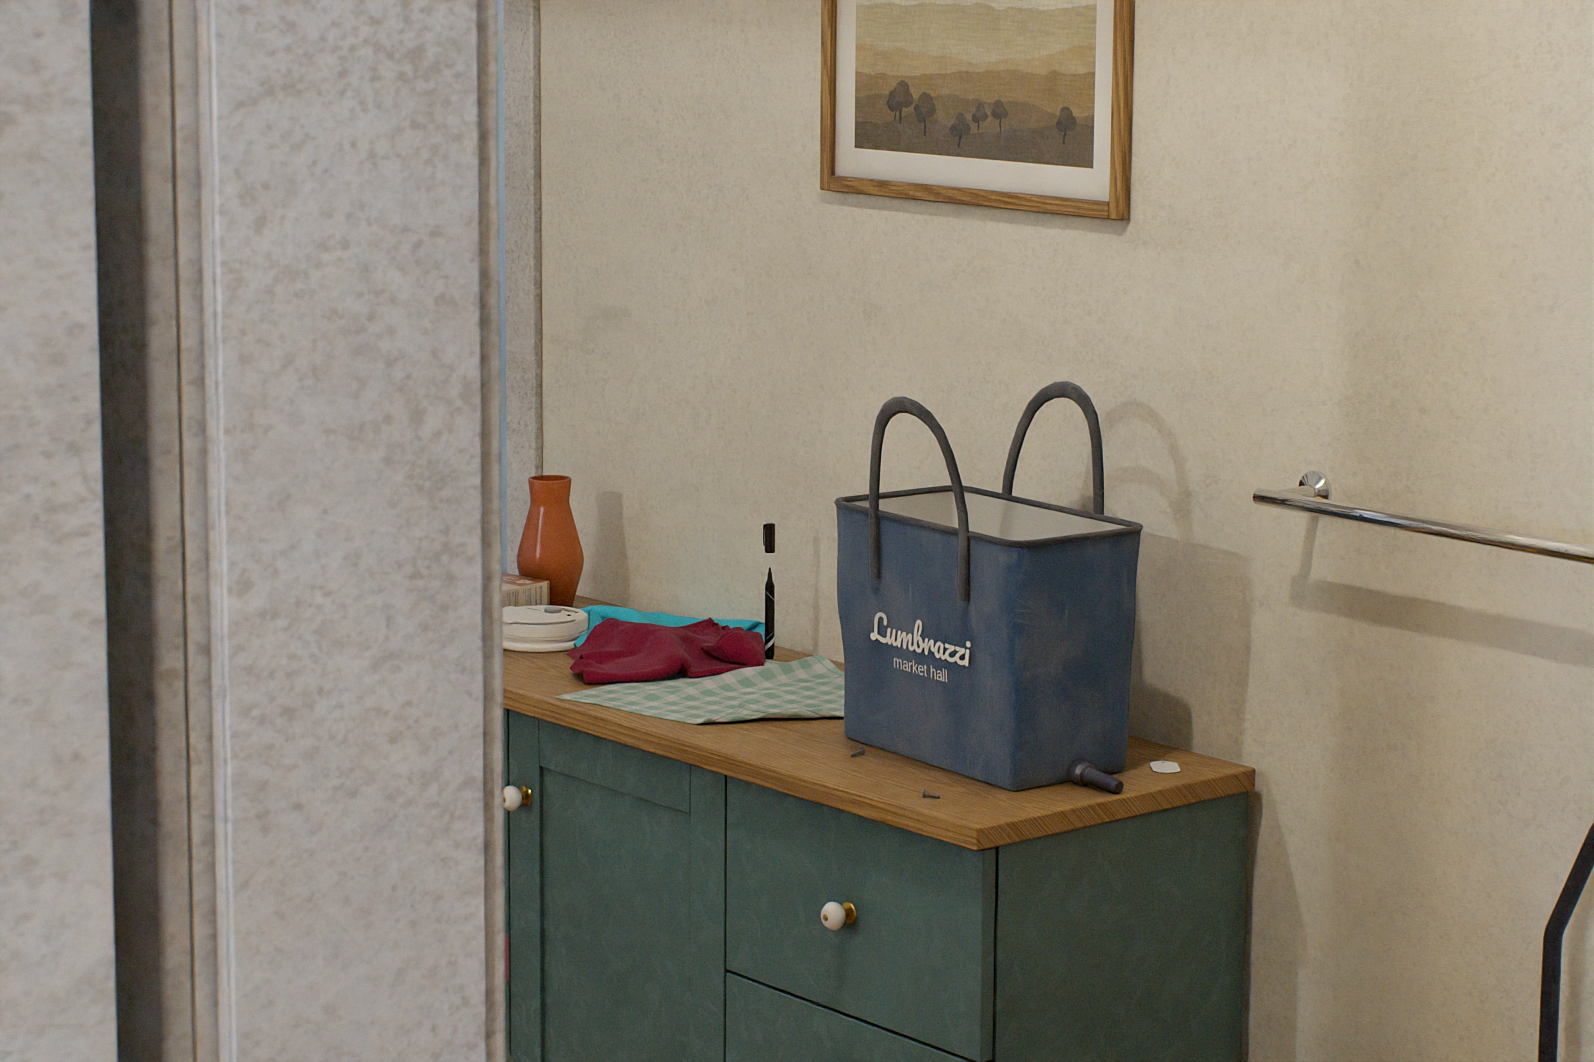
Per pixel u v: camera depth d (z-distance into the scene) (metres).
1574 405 3.405
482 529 1.661
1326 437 3.651
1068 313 3.924
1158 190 3.798
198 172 1.546
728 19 4.326
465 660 1.658
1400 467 3.579
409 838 1.652
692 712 3.985
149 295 1.540
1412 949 3.635
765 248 4.317
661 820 3.945
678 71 4.411
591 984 4.082
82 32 1.470
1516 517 3.473
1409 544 3.581
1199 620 3.818
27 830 1.503
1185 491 3.814
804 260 4.263
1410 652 3.595
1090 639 3.660
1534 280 3.426
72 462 1.493
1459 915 3.582
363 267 1.593
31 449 1.480
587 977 4.087
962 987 3.574
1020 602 3.598
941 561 3.683
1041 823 3.559
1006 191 3.969
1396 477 3.585
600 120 4.545
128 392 1.560
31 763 1.499
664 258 4.473
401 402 1.616
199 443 1.565
